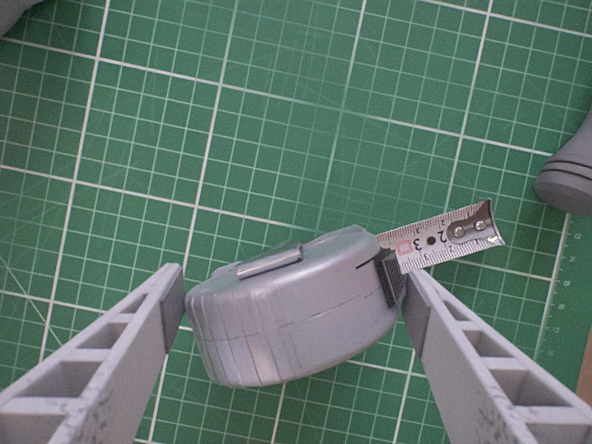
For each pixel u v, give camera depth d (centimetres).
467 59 16.3
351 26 16.2
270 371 10.1
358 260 10.8
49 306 16.5
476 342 9.6
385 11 16.2
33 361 16.6
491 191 16.6
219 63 16.2
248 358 10.3
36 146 16.3
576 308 16.8
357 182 16.5
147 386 9.7
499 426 7.0
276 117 16.3
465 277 16.7
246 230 16.5
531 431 7.0
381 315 11.1
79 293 16.5
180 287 12.0
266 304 10.0
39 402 6.9
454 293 16.7
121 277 16.5
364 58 16.3
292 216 16.5
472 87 16.4
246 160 16.4
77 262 16.4
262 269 10.9
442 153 16.5
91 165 16.3
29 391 7.3
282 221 16.5
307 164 16.4
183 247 16.5
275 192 16.4
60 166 16.3
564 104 16.5
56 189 16.3
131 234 16.4
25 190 16.3
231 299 10.2
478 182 16.5
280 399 16.8
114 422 7.8
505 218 16.6
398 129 16.4
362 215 16.5
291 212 16.5
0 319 16.5
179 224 16.4
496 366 8.2
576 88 16.4
